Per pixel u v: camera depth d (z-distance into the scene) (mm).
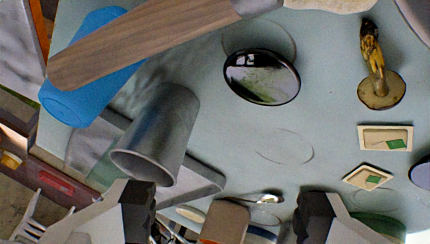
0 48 664
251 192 507
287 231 544
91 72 155
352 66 233
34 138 1591
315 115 297
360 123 283
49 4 1421
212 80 307
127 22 134
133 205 101
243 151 403
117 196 103
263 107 314
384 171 332
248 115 334
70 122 256
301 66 252
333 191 411
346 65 235
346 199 417
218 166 466
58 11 294
